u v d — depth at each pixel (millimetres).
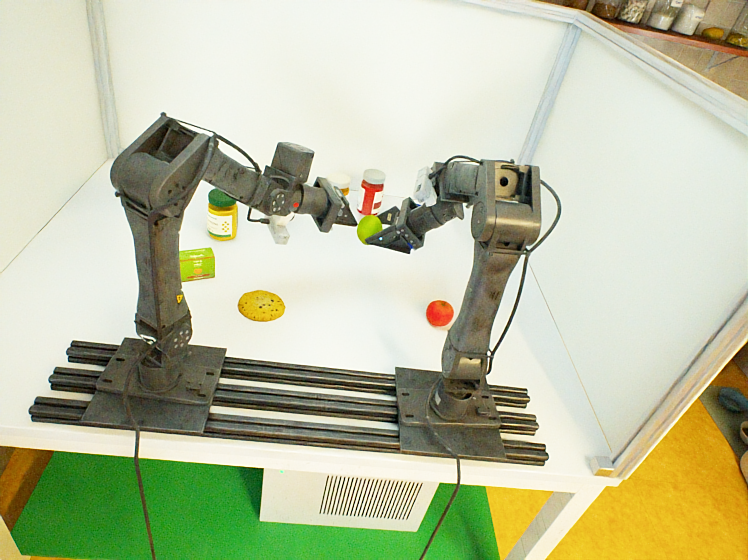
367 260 1329
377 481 1228
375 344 1089
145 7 1294
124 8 1294
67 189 1293
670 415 817
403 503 1294
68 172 1287
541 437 970
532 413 1013
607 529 1749
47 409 801
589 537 1714
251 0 1289
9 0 973
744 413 2325
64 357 921
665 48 2277
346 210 997
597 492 970
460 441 886
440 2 1300
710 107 791
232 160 756
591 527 1745
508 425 945
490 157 1562
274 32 1336
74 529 1239
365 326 1128
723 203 780
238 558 1254
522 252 744
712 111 786
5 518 1443
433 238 1474
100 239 1205
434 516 1430
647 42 2260
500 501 1763
